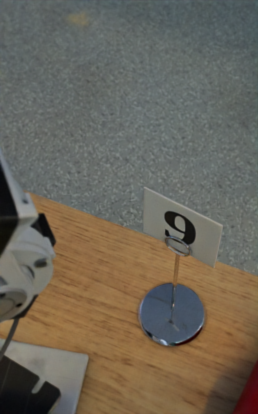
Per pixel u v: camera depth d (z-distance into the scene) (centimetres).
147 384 68.3
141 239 76.9
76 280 74.2
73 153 174.8
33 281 39.7
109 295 73.3
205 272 74.7
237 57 191.9
